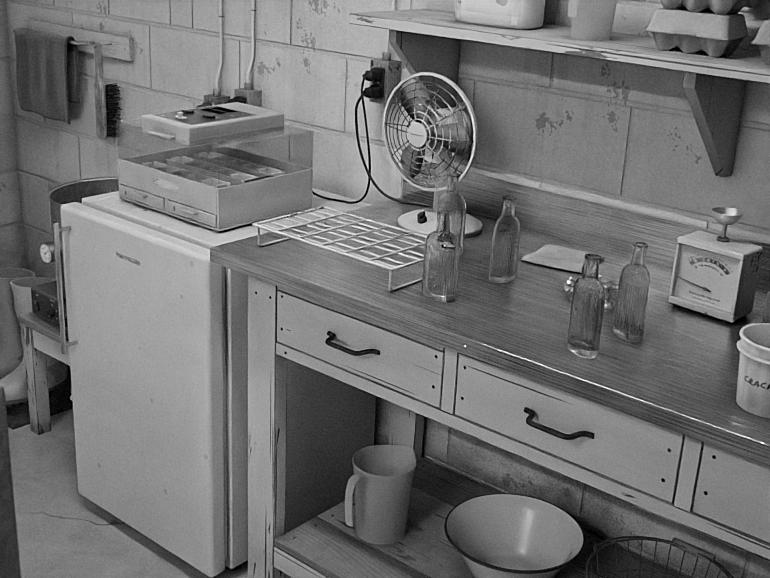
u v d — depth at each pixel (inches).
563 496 99.27
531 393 71.24
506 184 95.00
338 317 81.89
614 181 87.95
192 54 119.32
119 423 102.41
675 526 91.89
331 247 81.61
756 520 62.41
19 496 113.13
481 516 92.92
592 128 88.14
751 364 60.55
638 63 72.94
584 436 69.19
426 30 84.20
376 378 80.71
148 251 92.58
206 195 92.99
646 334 72.29
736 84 77.27
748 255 73.34
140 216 97.24
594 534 97.92
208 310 89.25
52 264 149.87
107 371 101.63
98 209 100.66
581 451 69.64
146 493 102.17
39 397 124.61
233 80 115.84
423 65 91.59
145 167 97.92
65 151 140.87
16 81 138.03
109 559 103.22
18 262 154.11
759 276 81.42
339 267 82.60
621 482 68.15
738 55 73.85
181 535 99.83
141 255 93.42
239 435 96.15
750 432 59.11
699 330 73.45
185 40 119.55
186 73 120.78
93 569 101.57
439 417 77.34
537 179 93.08
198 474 95.57
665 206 85.60
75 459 121.05
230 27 114.16
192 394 93.27
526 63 90.87
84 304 101.53
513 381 72.02
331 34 104.83
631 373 66.02
